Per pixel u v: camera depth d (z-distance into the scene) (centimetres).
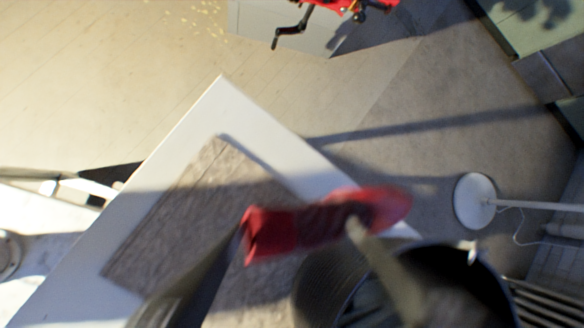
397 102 147.2
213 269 11.8
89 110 101.3
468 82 165.3
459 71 163.3
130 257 39.6
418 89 152.3
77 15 101.6
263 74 123.8
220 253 13.1
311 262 42.8
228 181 44.6
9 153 93.0
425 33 156.3
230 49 119.6
